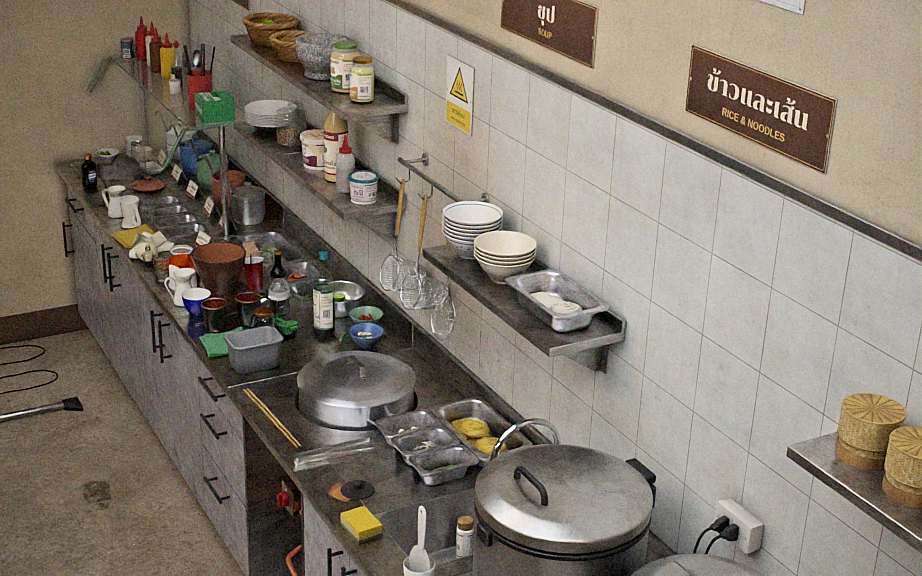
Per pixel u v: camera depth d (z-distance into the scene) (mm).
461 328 4152
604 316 3391
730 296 2948
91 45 5901
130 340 5469
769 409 2896
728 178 2885
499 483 3053
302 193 5171
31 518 4982
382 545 3458
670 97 3029
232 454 4430
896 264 2495
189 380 4753
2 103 5813
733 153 2868
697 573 2833
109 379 5964
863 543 2706
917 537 2258
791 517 2893
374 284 4700
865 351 2607
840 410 2698
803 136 2663
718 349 3019
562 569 2927
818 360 2731
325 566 3788
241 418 4267
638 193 3190
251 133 4945
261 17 4896
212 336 4473
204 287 4833
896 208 2482
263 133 4949
